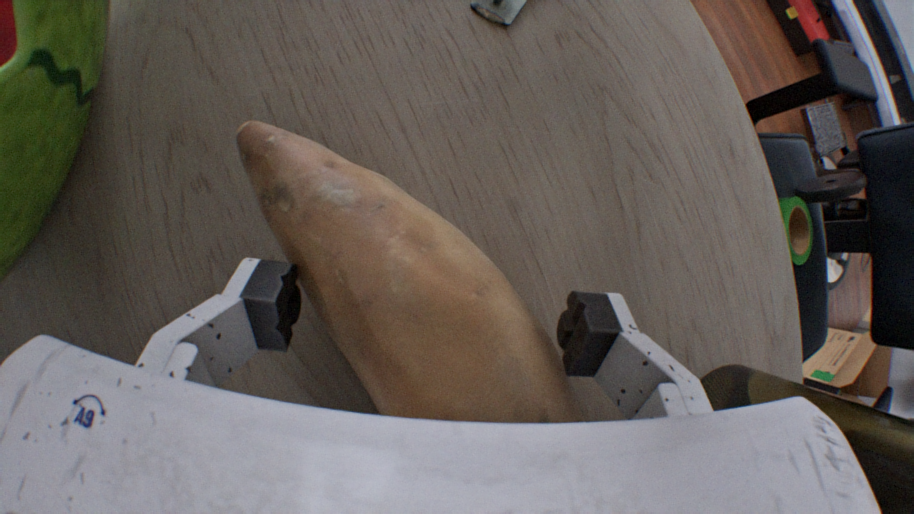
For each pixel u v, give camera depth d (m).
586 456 0.052
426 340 0.089
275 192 0.093
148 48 0.111
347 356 0.099
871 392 0.803
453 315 0.090
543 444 0.054
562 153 0.141
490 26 0.134
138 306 0.119
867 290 1.251
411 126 0.132
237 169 0.123
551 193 0.141
